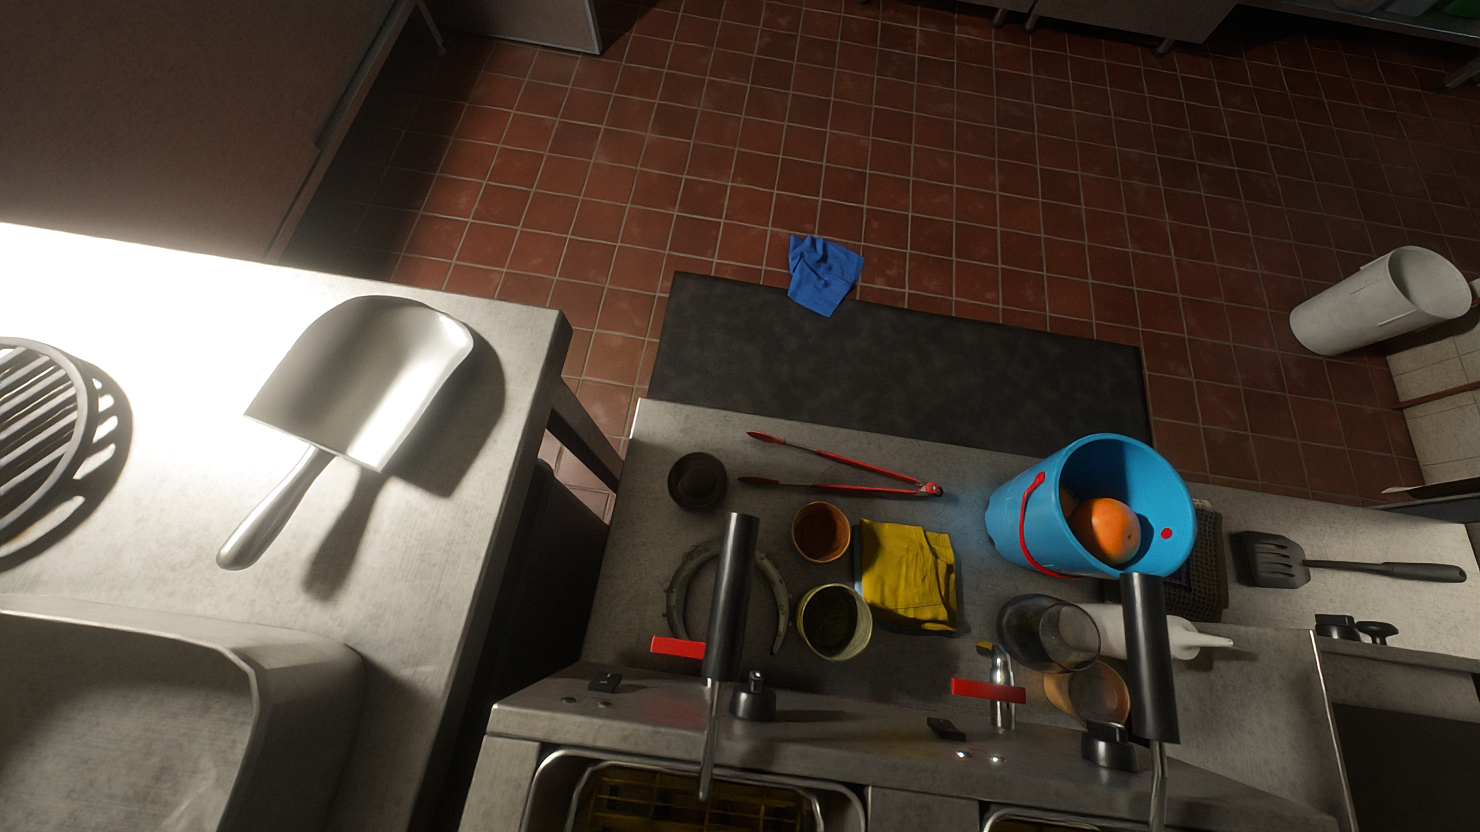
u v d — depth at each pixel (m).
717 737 0.293
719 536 0.642
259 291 0.433
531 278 1.476
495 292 1.454
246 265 0.440
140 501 0.373
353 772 0.331
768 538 0.646
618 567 0.621
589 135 1.663
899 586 0.616
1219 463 1.452
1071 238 1.676
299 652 0.306
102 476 0.377
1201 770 0.400
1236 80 1.995
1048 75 1.923
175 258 0.437
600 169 1.621
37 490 0.354
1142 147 1.836
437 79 1.690
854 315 1.511
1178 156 1.836
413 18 1.736
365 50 1.433
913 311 1.531
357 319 0.408
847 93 1.811
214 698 0.336
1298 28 2.132
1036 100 1.873
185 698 0.335
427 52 1.725
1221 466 1.449
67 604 0.318
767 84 1.797
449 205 1.536
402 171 1.562
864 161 1.716
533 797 0.291
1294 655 0.438
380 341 0.415
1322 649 0.479
